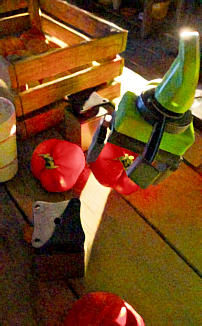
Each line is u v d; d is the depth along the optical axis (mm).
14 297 381
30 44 754
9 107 454
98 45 580
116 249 435
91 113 530
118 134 344
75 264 369
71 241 326
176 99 305
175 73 294
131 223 468
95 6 3401
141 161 270
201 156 537
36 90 546
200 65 272
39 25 841
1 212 474
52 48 773
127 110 323
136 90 757
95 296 320
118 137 348
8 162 490
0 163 479
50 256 344
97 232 454
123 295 388
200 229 465
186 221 475
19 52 724
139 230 460
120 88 706
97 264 417
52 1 753
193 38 271
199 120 503
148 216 479
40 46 745
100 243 441
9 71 487
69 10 714
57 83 569
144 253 432
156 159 367
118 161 413
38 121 595
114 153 411
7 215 471
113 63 638
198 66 270
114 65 644
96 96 538
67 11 722
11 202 489
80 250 344
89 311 305
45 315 367
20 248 430
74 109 532
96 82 639
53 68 541
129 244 442
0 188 510
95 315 301
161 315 372
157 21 2998
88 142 567
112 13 3153
